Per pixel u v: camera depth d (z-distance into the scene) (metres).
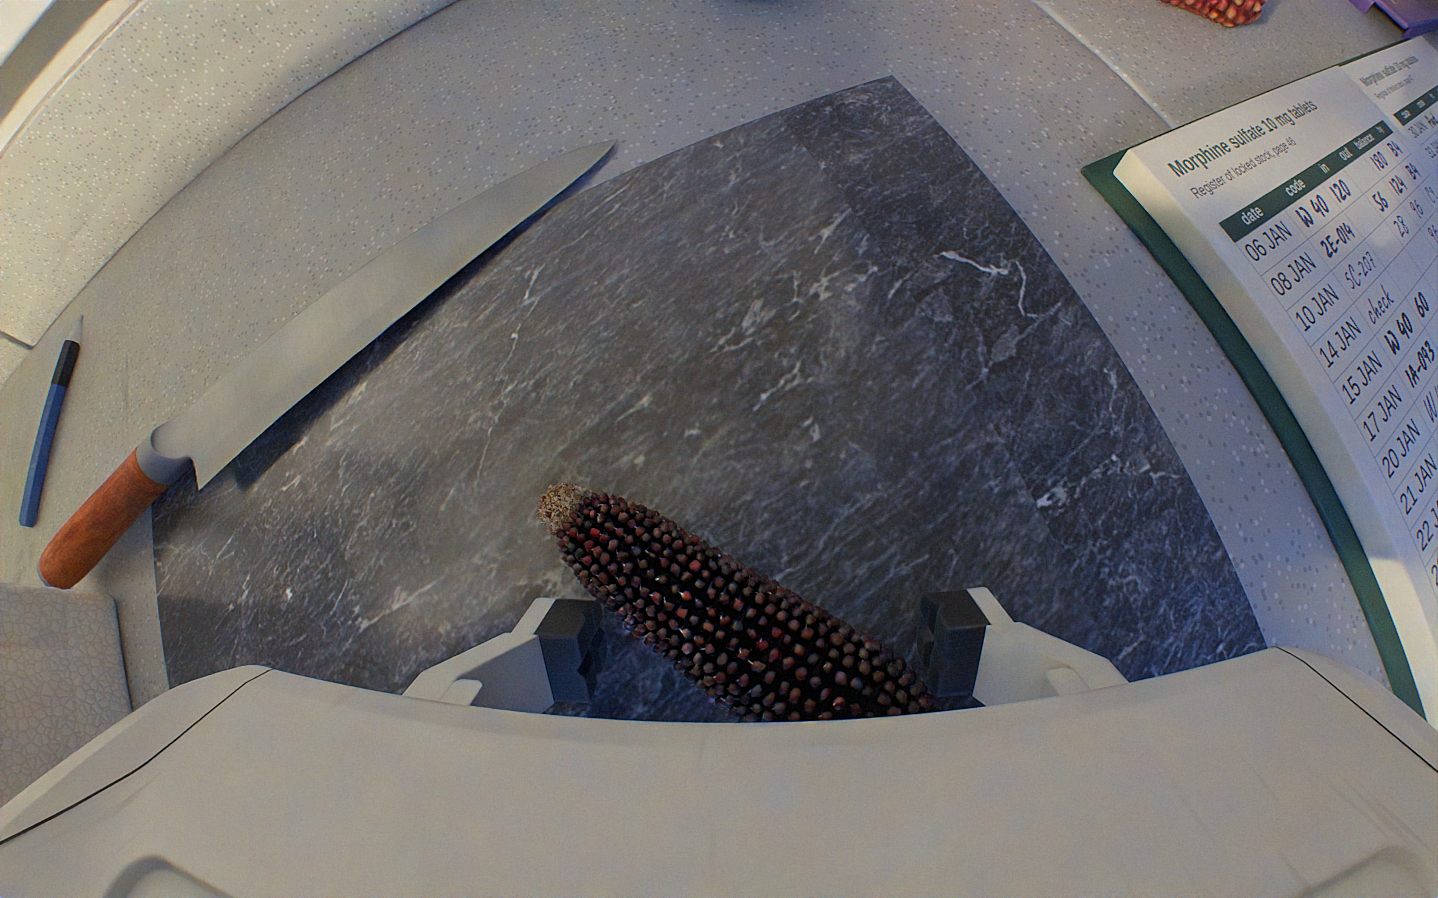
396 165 0.189
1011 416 0.130
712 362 0.144
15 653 0.095
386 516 0.143
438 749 0.057
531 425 0.145
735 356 0.143
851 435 0.134
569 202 0.167
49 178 0.158
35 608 0.110
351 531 0.143
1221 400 0.124
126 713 0.130
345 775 0.050
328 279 0.176
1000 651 0.090
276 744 0.053
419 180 0.184
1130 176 0.139
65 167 0.162
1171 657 0.107
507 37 0.207
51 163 0.154
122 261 0.219
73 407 0.190
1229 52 0.164
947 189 0.152
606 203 0.164
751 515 0.131
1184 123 0.153
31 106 0.133
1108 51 0.167
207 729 0.052
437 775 0.053
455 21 0.220
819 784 0.053
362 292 0.160
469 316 0.159
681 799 0.052
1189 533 0.115
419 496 0.143
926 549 0.124
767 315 0.146
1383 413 0.100
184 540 0.151
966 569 0.121
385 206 0.182
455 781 0.052
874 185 0.155
